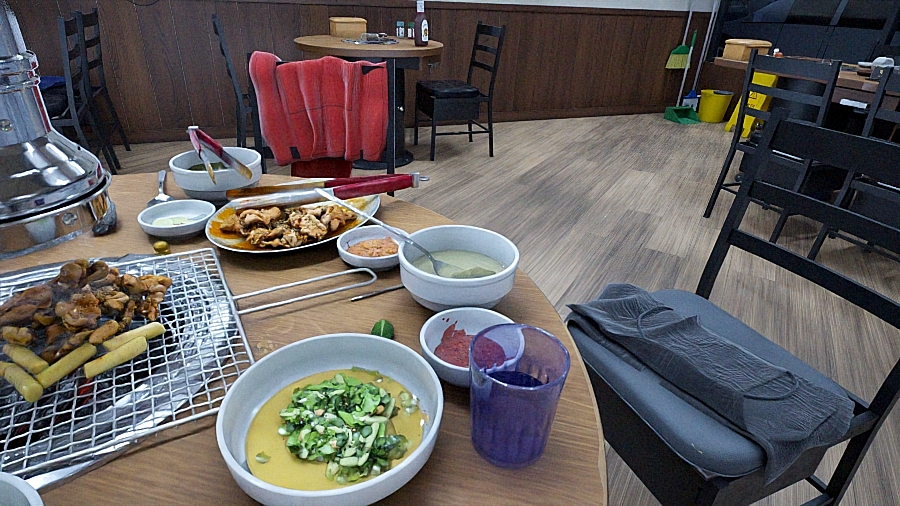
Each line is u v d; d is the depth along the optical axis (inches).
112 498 12.79
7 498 10.67
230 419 13.87
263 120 56.94
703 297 46.33
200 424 15.03
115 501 12.72
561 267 84.44
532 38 167.49
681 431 29.85
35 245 13.82
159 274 21.61
